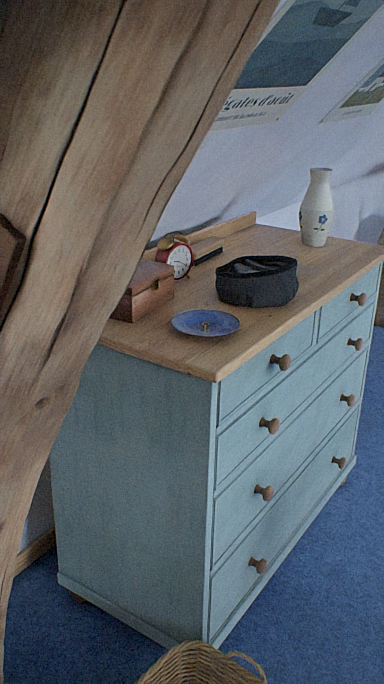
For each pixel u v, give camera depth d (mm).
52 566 1864
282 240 1955
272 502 1628
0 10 647
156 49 545
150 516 1412
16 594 1766
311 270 1691
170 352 1214
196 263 1703
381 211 3924
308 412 1691
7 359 808
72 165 645
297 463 1720
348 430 2080
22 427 857
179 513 1354
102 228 652
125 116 587
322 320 1603
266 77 1276
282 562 1899
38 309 747
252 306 1419
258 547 1623
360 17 1320
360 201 3551
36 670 1552
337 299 1660
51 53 617
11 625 1671
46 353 770
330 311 1638
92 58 591
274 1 575
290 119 1644
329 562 1903
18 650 1602
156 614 1523
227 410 1265
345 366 1872
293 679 1545
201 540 1344
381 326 3553
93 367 1351
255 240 1948
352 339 1863
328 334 1671
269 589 1802
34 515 1846
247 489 1460
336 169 2743
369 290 1885
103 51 583
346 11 1242
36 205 697
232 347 1241
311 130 1882
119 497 1451
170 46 535
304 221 1870
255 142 1623
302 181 2485
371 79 1808
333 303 1642
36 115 654
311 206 1845
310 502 1918
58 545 1662
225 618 1550
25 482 1007
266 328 1330
